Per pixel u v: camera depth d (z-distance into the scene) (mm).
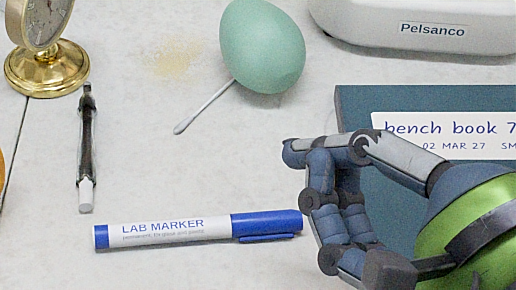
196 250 714
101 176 759
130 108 808
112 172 762
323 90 826
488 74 842
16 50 836
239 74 797
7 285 692
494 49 837
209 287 693
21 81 813
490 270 518
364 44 847
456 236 525
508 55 859
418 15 821
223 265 706
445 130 778
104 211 737
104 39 864
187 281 696
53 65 815
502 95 805
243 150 780
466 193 535
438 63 851
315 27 879
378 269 492
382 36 838
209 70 840
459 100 800
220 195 749
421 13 820
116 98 816
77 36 865
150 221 713
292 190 753
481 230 517
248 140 787
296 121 802
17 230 724
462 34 829
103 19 881
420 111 791
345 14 834
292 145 634
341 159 607
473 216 529
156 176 760
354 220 616
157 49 856
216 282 696
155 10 891
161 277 698
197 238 712
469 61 853
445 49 841
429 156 571
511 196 528
